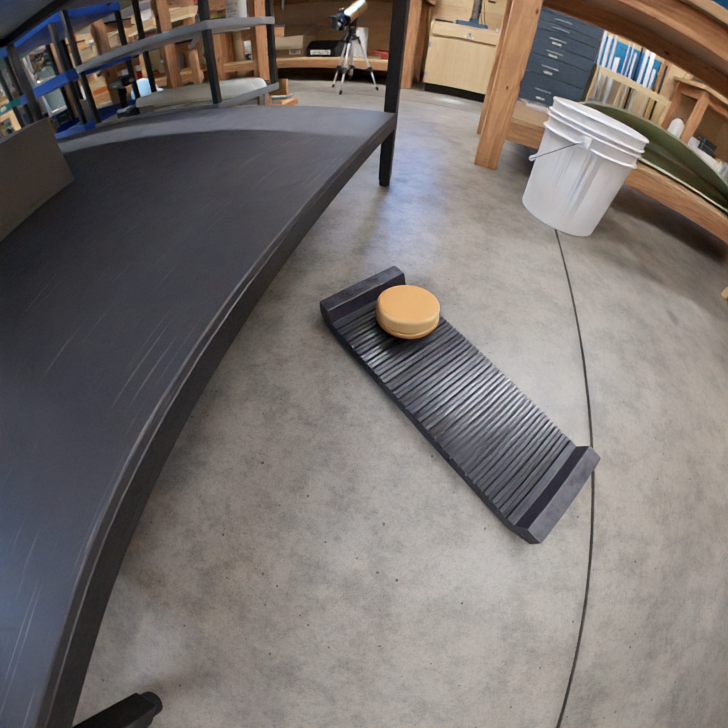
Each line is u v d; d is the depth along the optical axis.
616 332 0.598
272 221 0.341
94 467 0.169
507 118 0.870
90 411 0.193
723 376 0.555
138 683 0.203
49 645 0.089
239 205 0.362
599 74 1.655
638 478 0.409
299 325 0.543
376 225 0.738
